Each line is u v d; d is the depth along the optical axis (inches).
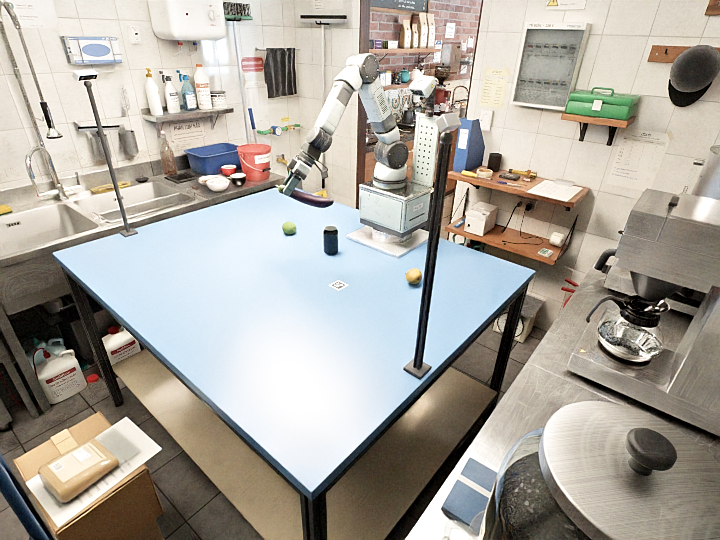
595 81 84.46
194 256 69.20
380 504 60.30
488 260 70.90
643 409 44.27
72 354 87.17
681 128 78.68
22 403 85.96
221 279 63.10
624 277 62.39
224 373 45.93
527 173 94.44
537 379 47.72
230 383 44.66
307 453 37.52
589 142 89.17
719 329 37.52
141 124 102.42
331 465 36.55
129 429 53.87
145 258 68.13
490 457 38.70
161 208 89.28
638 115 82.09
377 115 64.49
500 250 111.86
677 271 37.91
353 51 117.77
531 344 107.16
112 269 64.78
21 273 71.43
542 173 97.64
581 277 100.89
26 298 74.33
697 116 76.61
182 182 104.38
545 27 83.13
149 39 97.57
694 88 72.62
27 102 82.91
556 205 98.33
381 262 69.21
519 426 41.88
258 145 109.62
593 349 48.08
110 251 69.90
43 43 83.03
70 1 84.12
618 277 62.89
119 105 97.25
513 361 101.32
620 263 40.73
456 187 113.18
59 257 67.62
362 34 114.87
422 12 172.38
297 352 49.27
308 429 39.79
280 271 65.69
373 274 65.69
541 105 88.86
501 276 66.28
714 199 40.58
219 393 43.40
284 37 125.89
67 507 44.98
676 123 78.87
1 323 72.32
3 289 70.17
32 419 82.59
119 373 81.51
